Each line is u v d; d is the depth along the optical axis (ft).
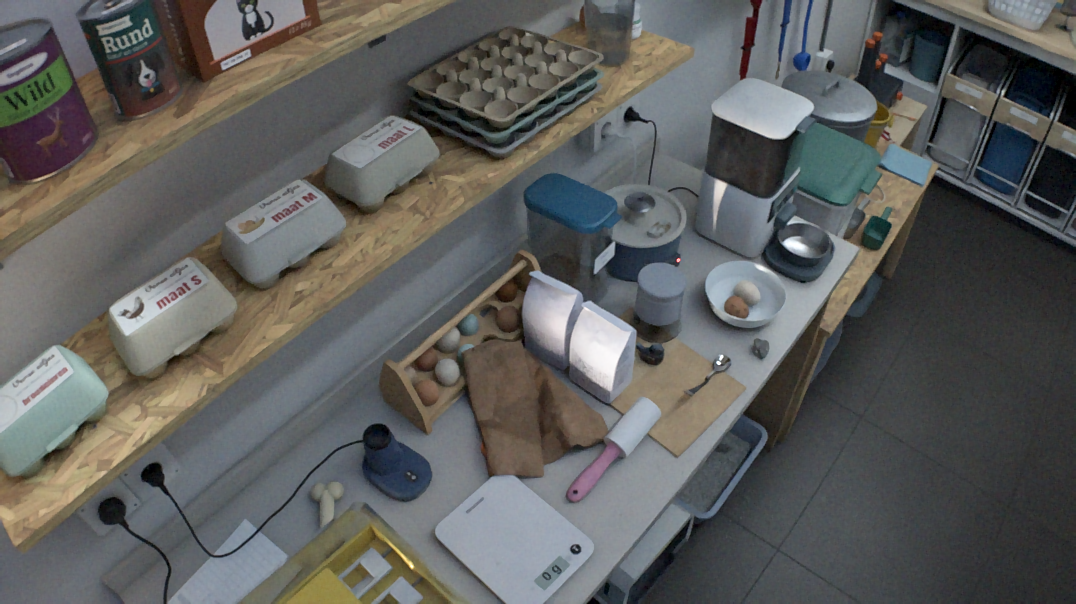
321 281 2.900
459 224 4.573
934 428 7.445
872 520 6.754
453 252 4.665
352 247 3.033
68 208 1.779
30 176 1.798
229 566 3.655
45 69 1.671
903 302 8.766
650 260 4.878
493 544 3.707
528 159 3.432
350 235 3.087
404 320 4.601
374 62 3.399
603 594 5.918
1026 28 8.040
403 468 4.010
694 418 4.254
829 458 7.284
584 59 3.682
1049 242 9.523
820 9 7.843
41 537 2.154
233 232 2.771
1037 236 9.618
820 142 5.866
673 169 5.952
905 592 6.197
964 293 8.843
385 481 3.954
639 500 3.919
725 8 5.962
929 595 6.145
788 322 4.762
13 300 2.458
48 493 2.223
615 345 4.052
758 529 6.788
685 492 6.945
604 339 4.083
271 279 2.831
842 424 7.564
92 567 3.369
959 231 9.701
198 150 2.869
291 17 2.251
